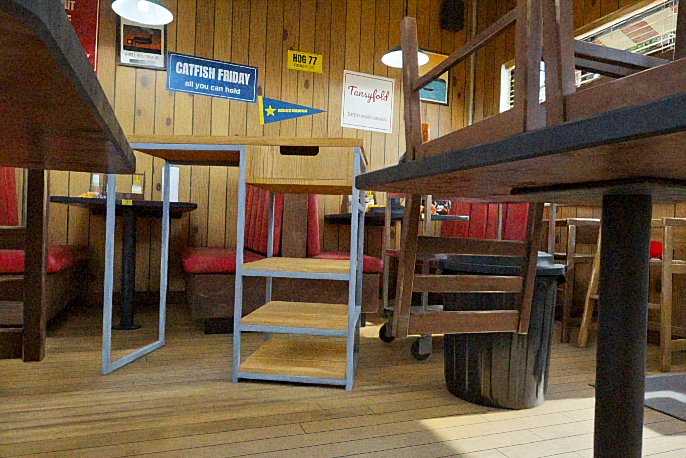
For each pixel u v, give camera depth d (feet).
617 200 2.659
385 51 14.029
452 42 14.845
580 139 1.533
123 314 9.046
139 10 10.245
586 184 2.448
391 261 14.216
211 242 12.348
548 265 5.622
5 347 2.956
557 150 1.627
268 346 7.223
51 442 4.331
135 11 10.224
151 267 11.842
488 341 5.545
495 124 2.884
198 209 12.219
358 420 5.070
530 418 5.289
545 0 2.369
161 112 11.864
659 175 2.105
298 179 6.027
